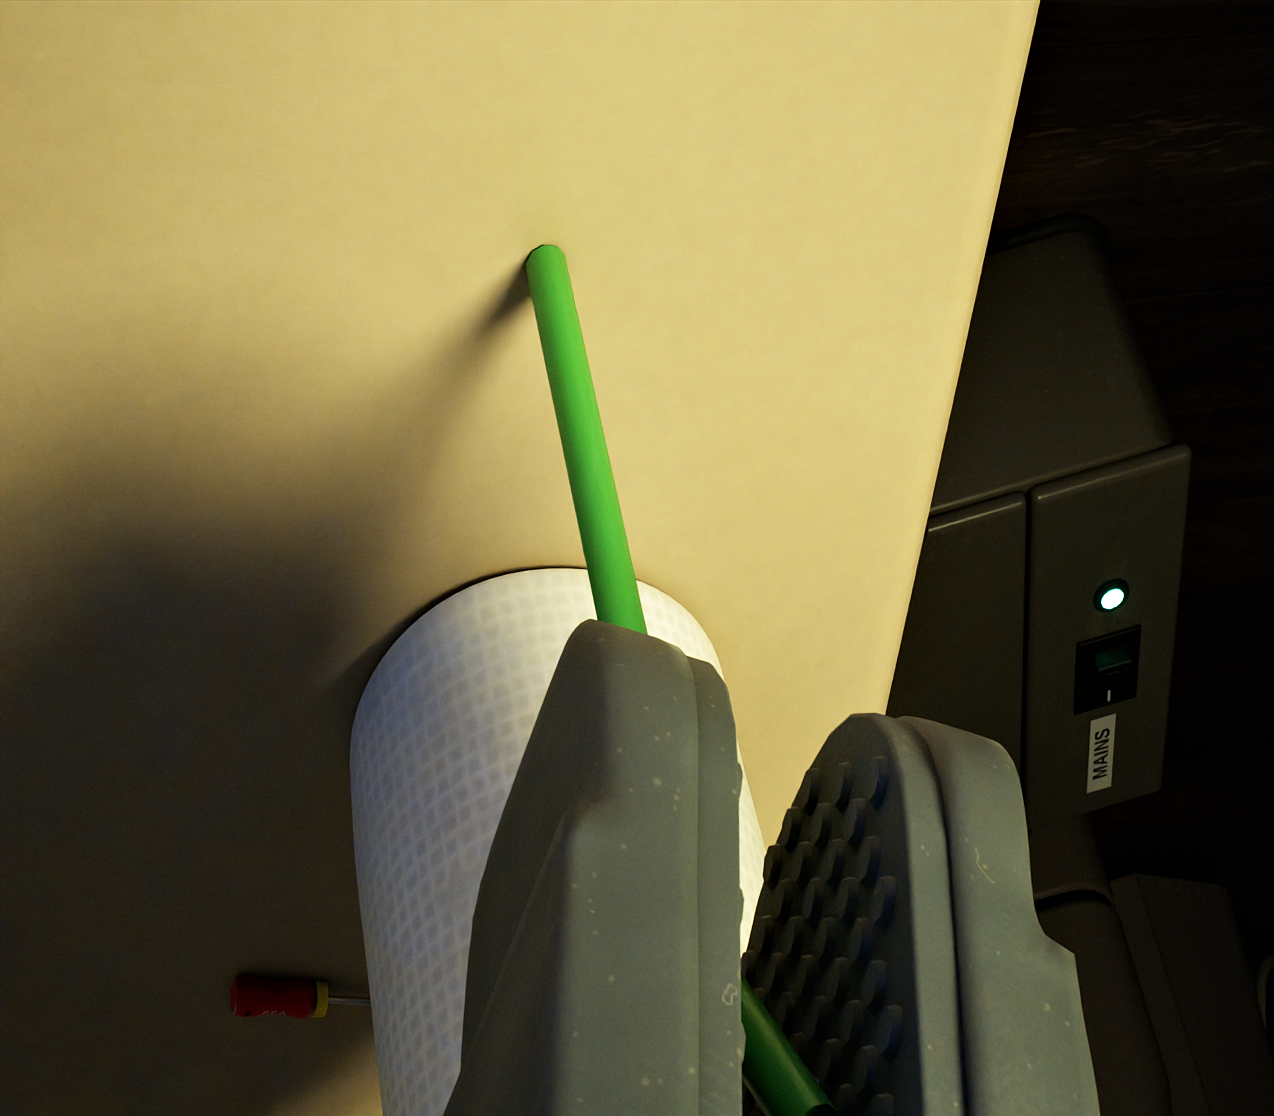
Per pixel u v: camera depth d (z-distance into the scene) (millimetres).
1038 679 1471
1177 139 1450
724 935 144
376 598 233
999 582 1399
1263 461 1672
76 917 257
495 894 171
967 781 158
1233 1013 1913
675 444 228
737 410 227
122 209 196
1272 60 1423
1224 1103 1848
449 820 222
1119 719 1518
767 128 205
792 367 225
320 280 205
